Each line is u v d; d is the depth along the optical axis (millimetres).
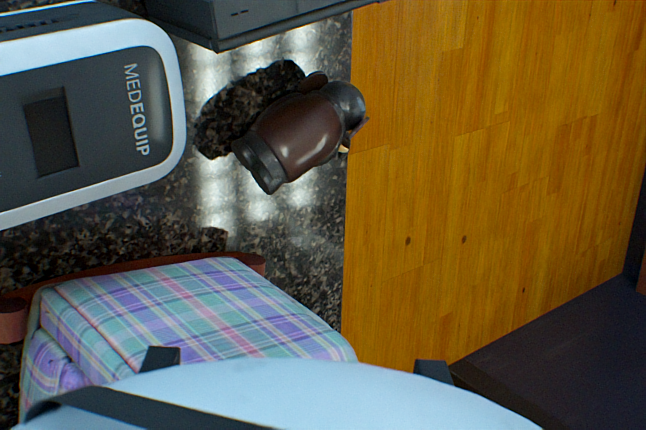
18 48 251
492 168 1821
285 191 419
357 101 379
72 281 326
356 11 1384
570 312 2251
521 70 1756
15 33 260
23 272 339
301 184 425
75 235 348
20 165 262
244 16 294
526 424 73
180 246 388
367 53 1438
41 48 255
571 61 1870
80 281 326
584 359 2047
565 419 1831
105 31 267
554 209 2069
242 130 386
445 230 1791
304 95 376
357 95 381
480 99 1700
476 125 1724
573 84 1911
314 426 60
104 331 292
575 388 1937
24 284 341
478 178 1800
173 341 290
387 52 1469
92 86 268
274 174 364
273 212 419
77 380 302
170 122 293
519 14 1680
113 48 268
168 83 287
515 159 1868
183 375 70
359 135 1502
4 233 327
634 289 2378
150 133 289
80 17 278
